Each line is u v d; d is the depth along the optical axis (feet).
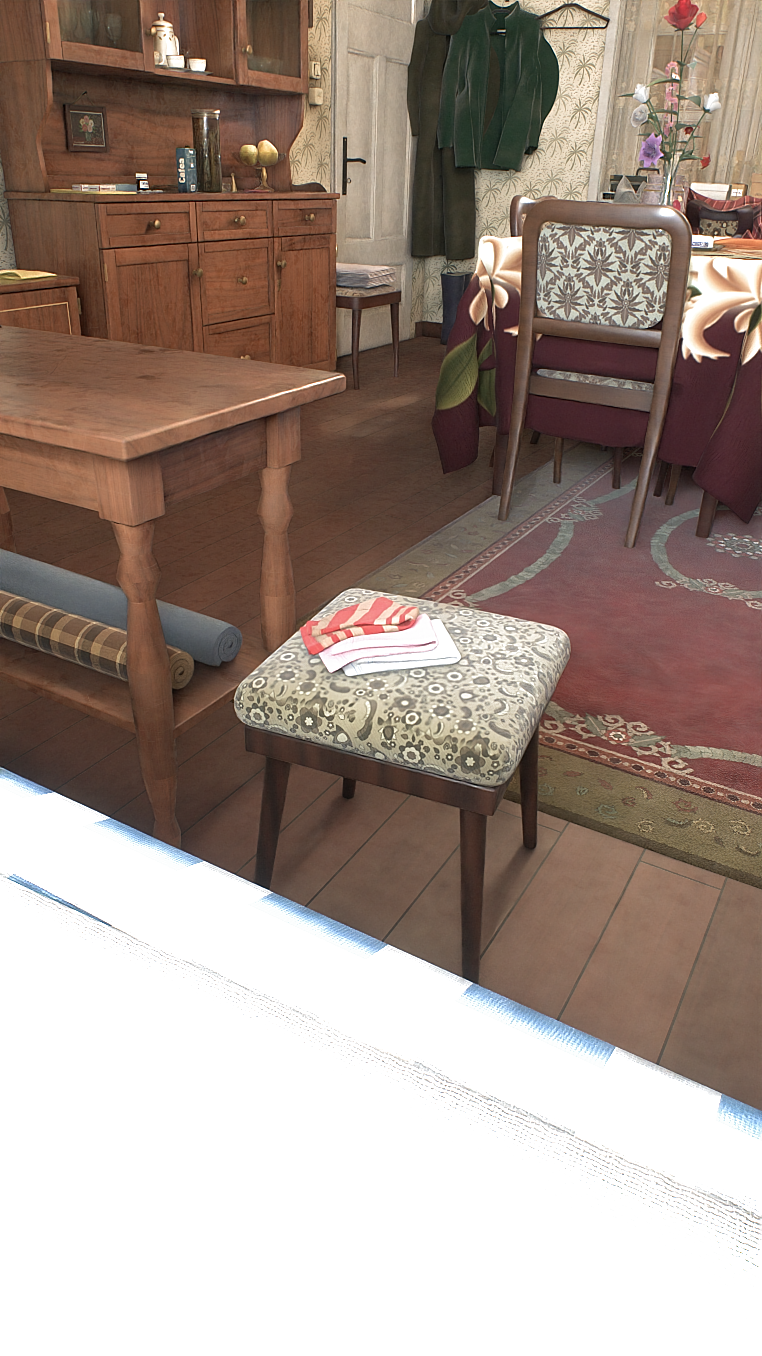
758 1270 0.255
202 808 4.976
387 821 4.928
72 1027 0.322
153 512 3.693
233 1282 0.249
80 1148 0.282
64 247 10.024
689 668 6.541
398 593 7.533
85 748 5.444
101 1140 0.284
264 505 4.524
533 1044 0.328
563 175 16.711
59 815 0.434
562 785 5.240
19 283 8.970
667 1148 0.293
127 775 5.219
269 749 3.743
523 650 3.915
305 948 0.365
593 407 8.700
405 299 18.353
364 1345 0.236
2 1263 0.250
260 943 0.367
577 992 3.930
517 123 16.362
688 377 8.084
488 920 4.297
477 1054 0.324
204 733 5.630
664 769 5.412
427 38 16.190
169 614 4.827
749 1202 0.278
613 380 8.408
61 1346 0.233
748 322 7.749
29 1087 0.300
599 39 15.491
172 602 7.284
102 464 3.559
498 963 4.064
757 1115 0.311
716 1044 3.707
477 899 3.724
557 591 7.674
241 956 0.361
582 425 8.828
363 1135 0.289
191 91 12.001
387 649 3.712
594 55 15.633
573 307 8.094
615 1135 0.297
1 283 8.905
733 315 7.789
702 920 4.335
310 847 4.720
